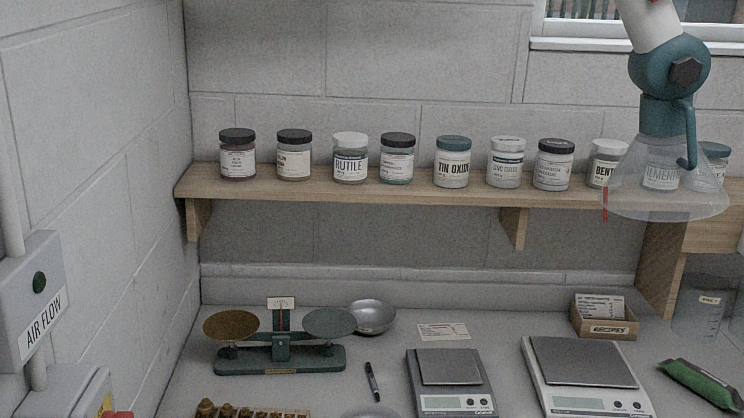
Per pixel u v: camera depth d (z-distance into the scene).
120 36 1.059
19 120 0.739
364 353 1.532
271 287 1.692
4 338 0.675
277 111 1.537
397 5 1.457
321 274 1.708
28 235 0.774
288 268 1.698
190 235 1.458
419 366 1.438
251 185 1.428
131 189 1.128
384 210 1.644
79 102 0.902
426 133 1.569
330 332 1.423
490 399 1.349
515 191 1.465
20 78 0.739
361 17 1.462
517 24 1.482
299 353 1.491
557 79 1.530
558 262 1.717
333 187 1.438
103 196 1.002
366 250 1.685
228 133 1.426
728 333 1.691
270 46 1.479
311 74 1.506
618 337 1.631
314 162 1.588
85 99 0.923
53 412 0.743
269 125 1.550
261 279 1.684
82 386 0.788
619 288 1.727
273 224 1.648
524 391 1.427
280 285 1.691
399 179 1.460
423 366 1.421
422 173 1.555
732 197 1.489
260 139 1.562
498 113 1.557
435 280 1.726
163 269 1.346
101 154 0.988
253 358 1.466
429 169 1.586
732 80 1.545
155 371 1.310
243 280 1.682
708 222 1.465
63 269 0.794
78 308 0.920
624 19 1.036
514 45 1.499
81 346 0.936
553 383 1.391
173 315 1.449
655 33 1.016
